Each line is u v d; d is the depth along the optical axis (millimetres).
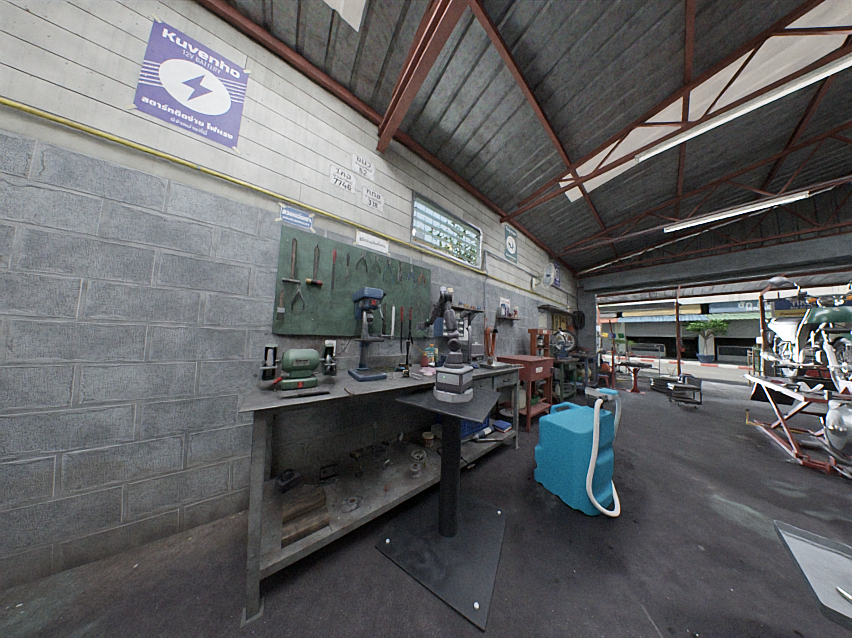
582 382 4272
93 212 834
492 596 797
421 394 1151
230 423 1122
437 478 1299
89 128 811
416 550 967
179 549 896
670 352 14341
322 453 1427
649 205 3093
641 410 3109
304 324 1350
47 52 746
